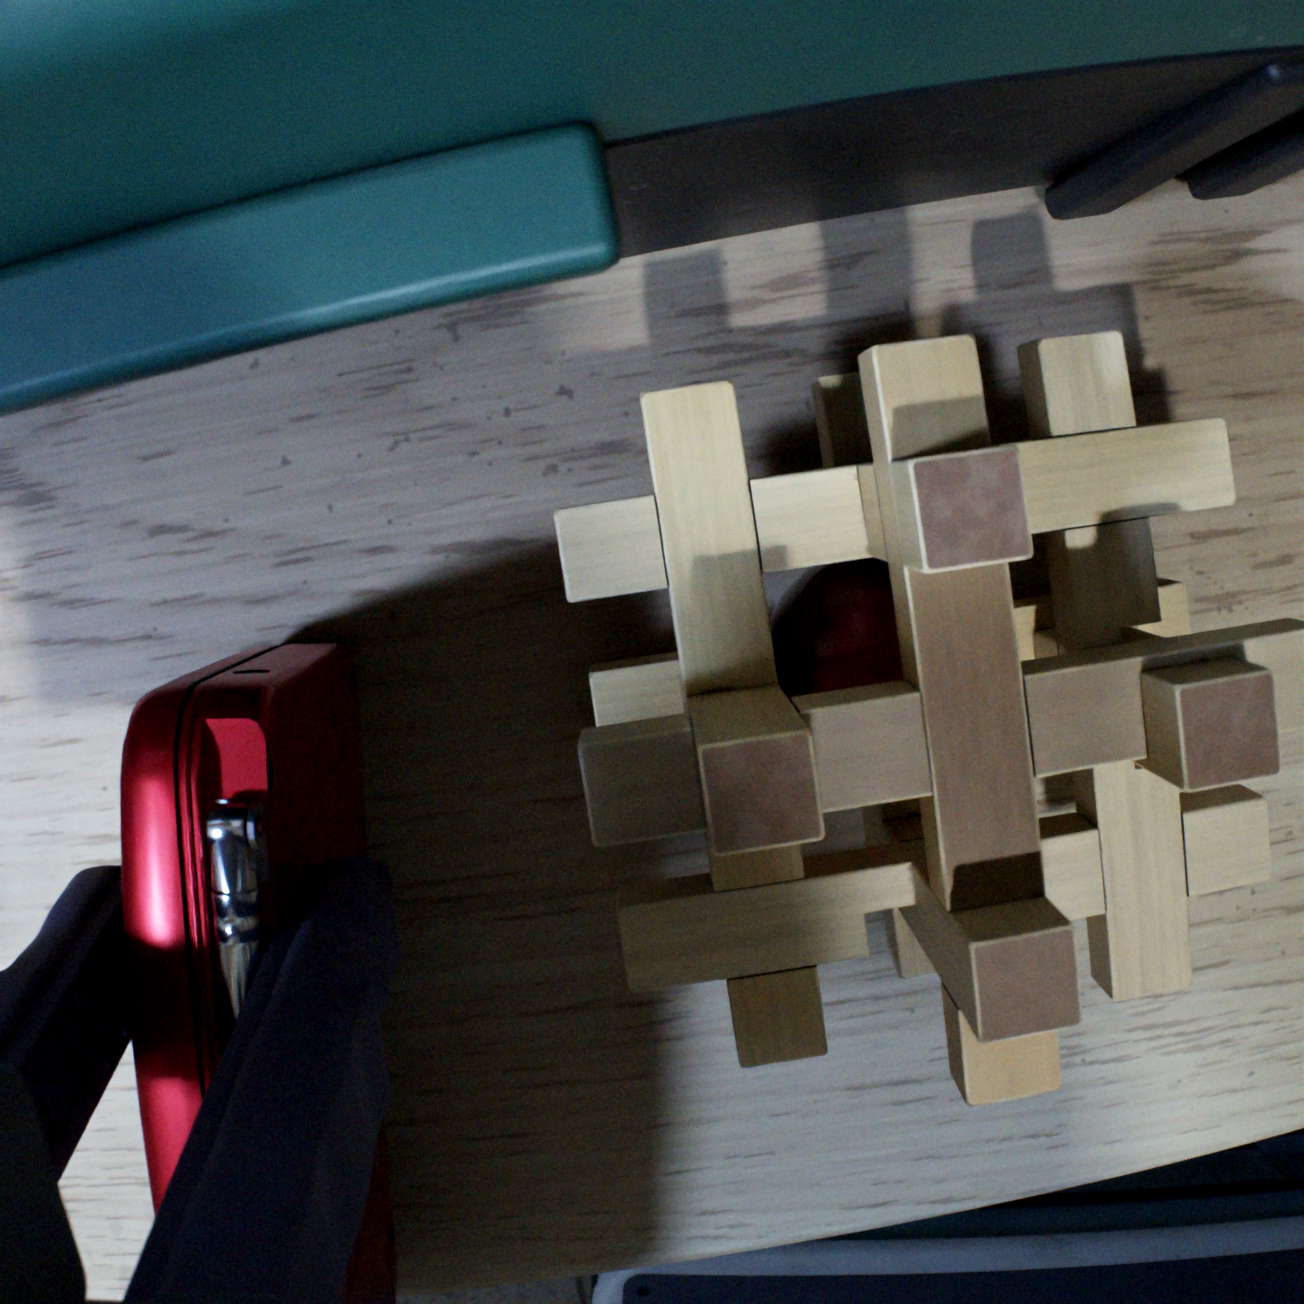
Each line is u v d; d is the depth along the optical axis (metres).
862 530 0.203
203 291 0.130
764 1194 0.265
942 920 0.186
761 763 0.166
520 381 0.252
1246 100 0.155
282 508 0.253
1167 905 0.208
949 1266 0.914
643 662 0.234
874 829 0.243
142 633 0.255
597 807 0.180
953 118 0.157
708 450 0.202
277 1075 0.155
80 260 0.129
